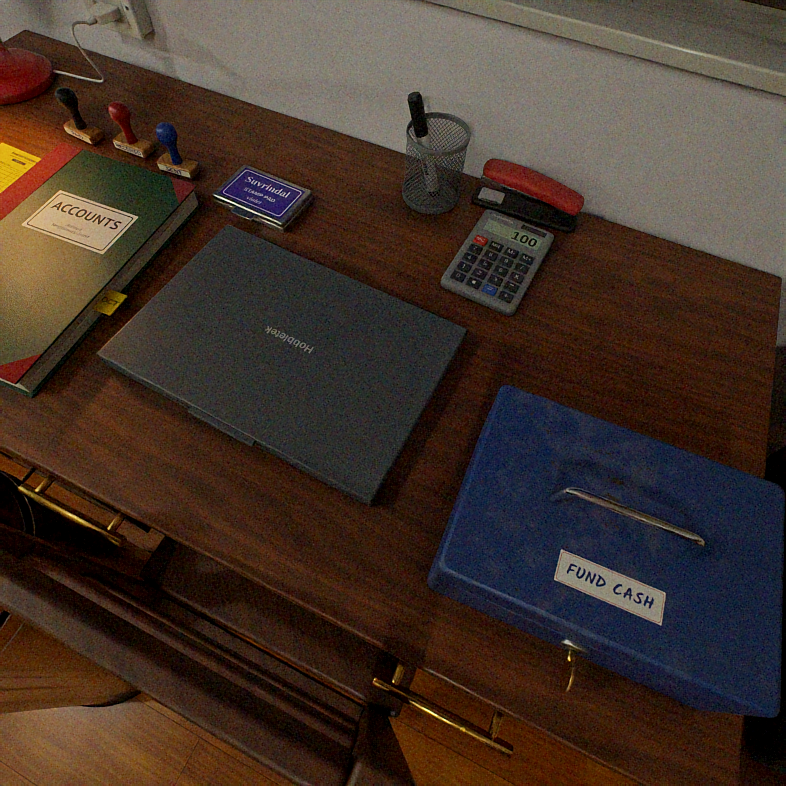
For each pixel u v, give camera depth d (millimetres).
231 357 544
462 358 582
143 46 835
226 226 641
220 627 726
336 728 390
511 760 1006
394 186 726
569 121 639
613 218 719
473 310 618
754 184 605
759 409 563
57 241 606
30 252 596
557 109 634
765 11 568
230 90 830
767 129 556
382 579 459
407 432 507
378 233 678
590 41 551
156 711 1024
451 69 651
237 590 725
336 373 539
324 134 780
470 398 556
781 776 503
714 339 610
